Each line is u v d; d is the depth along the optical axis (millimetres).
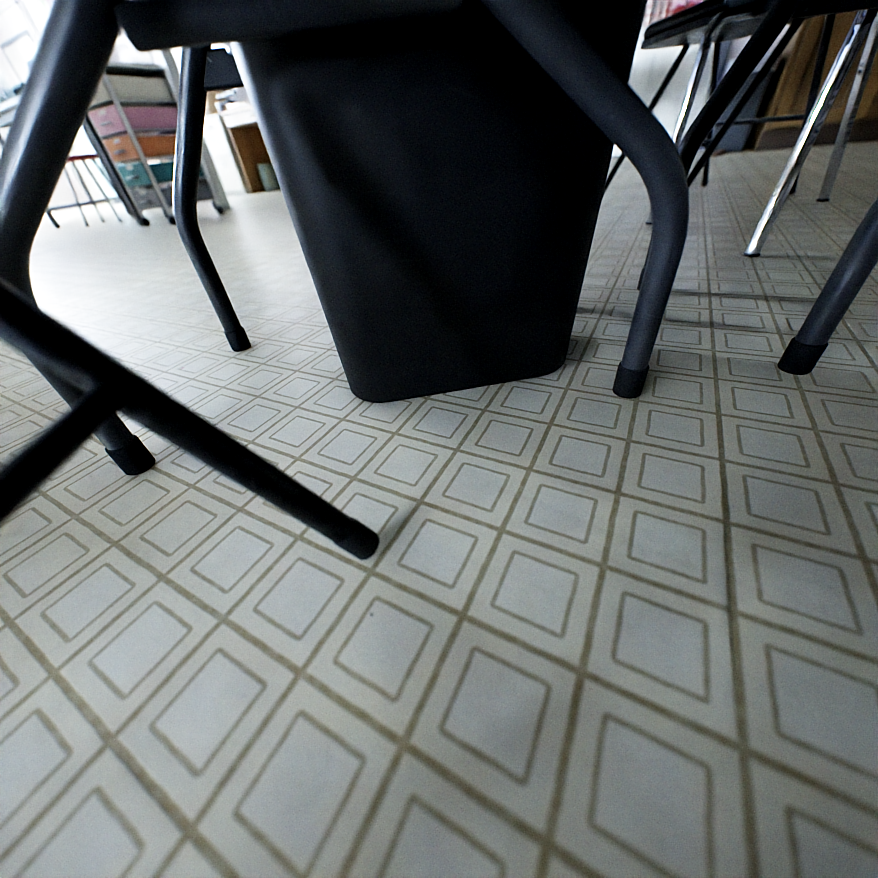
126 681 237
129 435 387
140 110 2193
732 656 213
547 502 315
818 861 153
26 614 282
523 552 280
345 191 311
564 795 176
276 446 417
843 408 370
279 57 256
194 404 513
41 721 224
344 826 175
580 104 261
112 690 233
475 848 166
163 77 2271
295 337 670
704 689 203
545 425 397
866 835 157
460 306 393
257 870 167
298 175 304
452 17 255
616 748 187
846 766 174
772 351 467
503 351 438
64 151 243
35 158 237
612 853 161
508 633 236
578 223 358
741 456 334
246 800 186
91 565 312
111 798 192
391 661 230
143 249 1731
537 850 163
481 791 180
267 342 665
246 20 214
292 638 247
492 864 162
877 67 1937
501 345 432
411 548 293
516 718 201
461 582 266
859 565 247
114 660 248
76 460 436
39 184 248
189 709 221
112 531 340
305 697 219
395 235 339
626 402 415
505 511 312
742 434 356
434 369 439
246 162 4264
